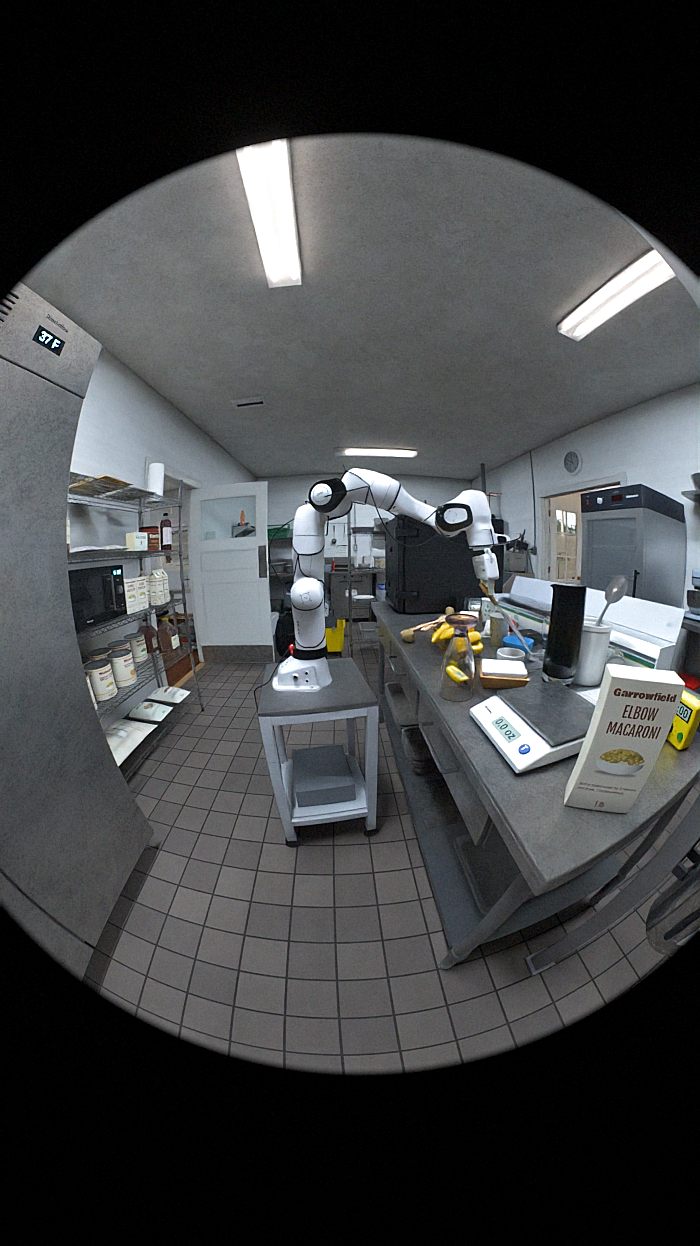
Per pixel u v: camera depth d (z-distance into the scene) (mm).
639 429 1498
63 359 309
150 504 1653
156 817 946
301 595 876
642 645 568
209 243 453
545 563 3463
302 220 444
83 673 623
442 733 599
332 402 2468
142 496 1423
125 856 534
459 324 1228
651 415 1295
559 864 180
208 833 946
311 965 405
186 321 987
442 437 3344
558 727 374
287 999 251
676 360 620
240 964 356
